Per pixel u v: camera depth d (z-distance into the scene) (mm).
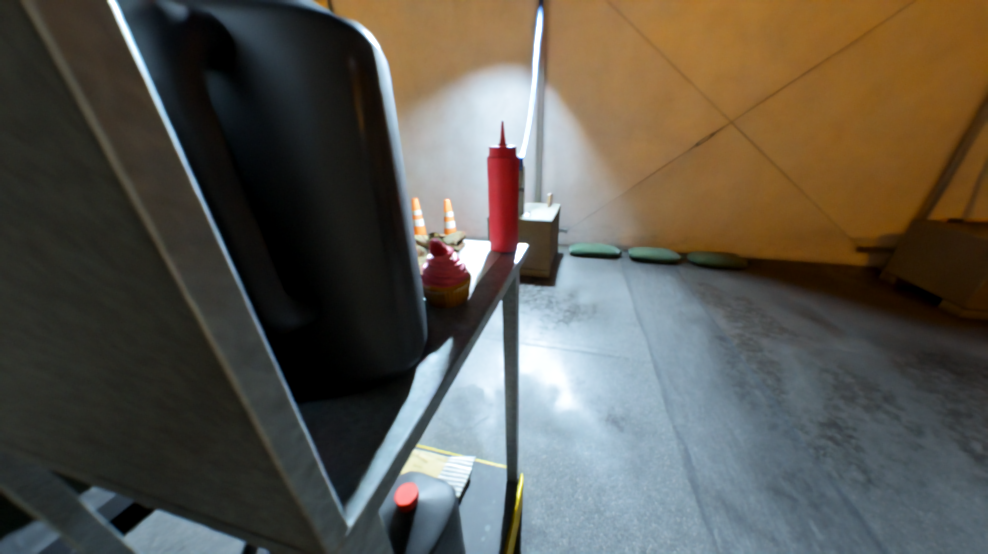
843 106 2188
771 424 1176
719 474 1005
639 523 880
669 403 1271
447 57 2660
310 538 142
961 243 1861
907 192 2300
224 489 142
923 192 2278
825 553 814
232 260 135
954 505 916
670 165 2603
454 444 1110
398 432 214
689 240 2826
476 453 1078
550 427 1172
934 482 977
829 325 1779
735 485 973
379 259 208
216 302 92
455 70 2689
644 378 1404
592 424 1183
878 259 2527
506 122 2774
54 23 60
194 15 122
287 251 186
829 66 2116
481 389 1350
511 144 2843
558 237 2835
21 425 180
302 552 155
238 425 110
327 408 234
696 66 2288
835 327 1760
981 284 1749
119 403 129
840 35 2042
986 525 869
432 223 3404
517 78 2602
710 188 2607
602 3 2265
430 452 932
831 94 2174
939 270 1961
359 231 196
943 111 2074
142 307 92
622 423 1186
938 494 944
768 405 1259
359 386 245
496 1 2415
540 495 951
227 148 127
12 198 84
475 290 411
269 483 126
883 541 837
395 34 2689
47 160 74
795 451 1076
